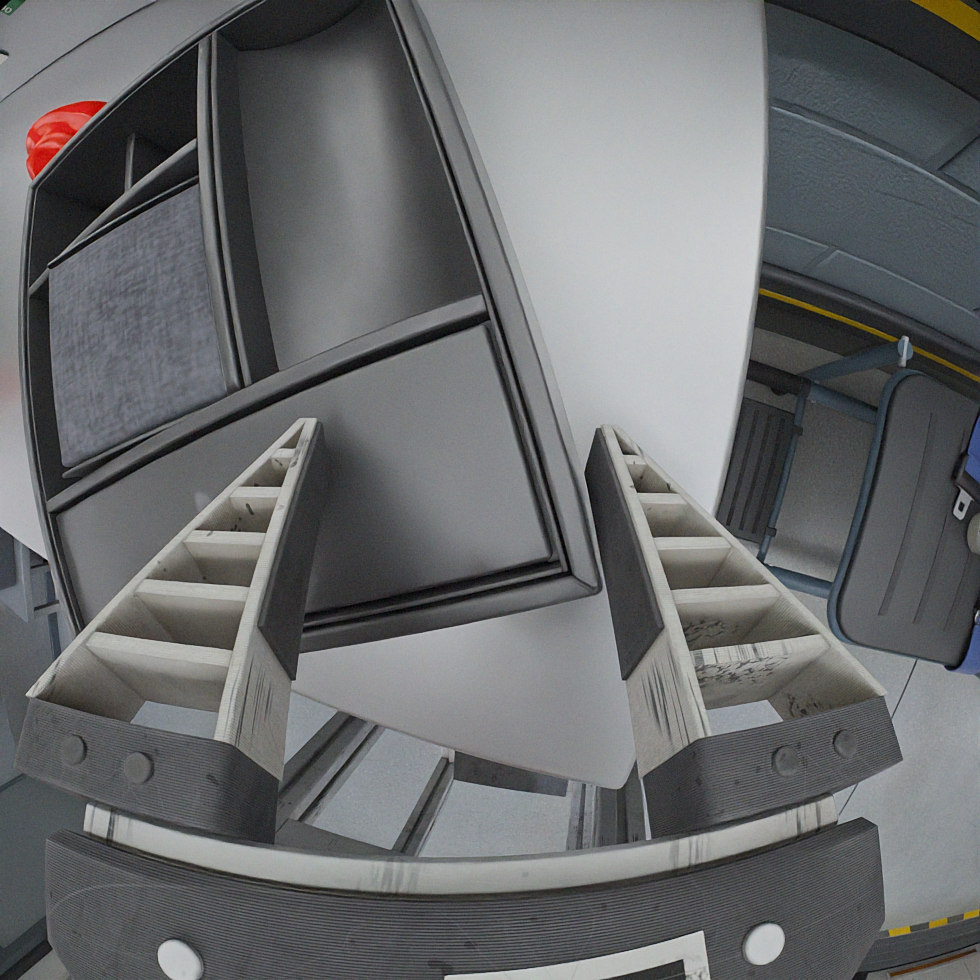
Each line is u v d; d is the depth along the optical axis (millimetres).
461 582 116
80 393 122
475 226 96
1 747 1091
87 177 143
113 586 132
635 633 82
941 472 432
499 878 52
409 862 52
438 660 170
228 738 54
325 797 396
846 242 440
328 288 132
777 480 778
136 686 71
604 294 147
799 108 266
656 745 72
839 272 523
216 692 70
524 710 167
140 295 122
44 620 1356
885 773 923
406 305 130
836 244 456
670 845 55
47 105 194
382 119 123
